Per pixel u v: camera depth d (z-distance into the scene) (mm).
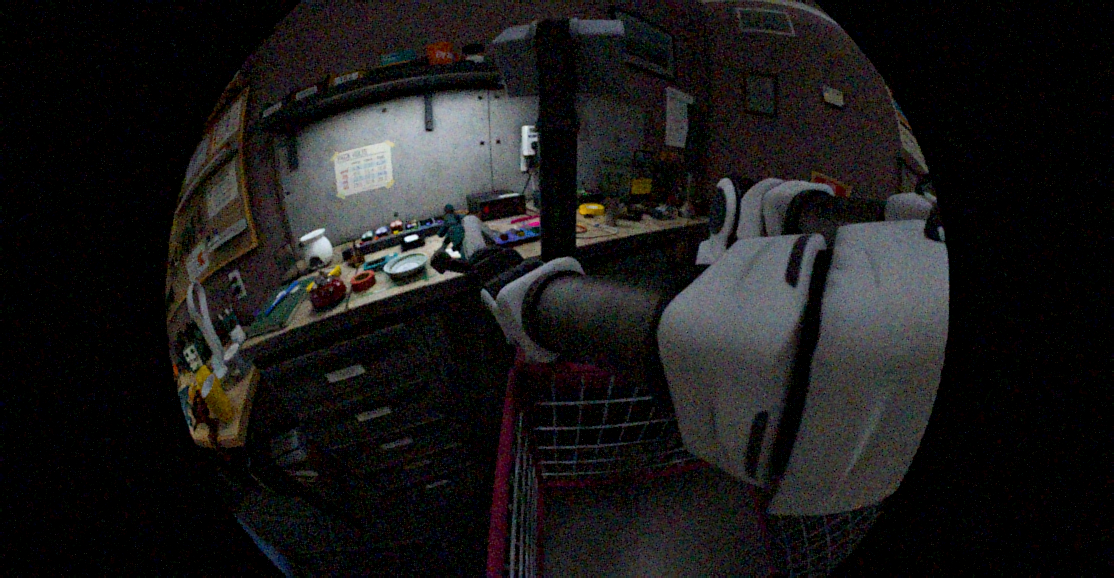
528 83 261
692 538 339
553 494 467
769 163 1099
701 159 723
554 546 362
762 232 241
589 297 133
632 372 102
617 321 108
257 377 387
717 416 53
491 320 251
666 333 66
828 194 149
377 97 564
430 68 461
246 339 280
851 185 680
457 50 605
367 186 690
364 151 629
